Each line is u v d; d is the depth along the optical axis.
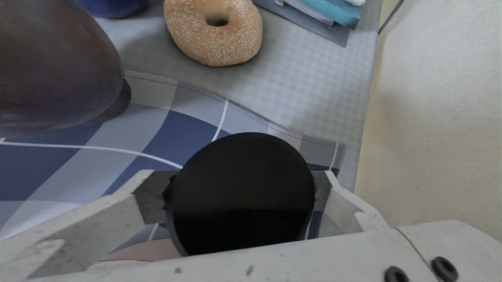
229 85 0.156
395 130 0.195
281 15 0.185
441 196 0.126
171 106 0.137
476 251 0.055
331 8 0.180
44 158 0.109
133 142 0.125
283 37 0.184
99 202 0.052
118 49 0.134
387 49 0.268
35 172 0.107
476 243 0.058
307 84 0.182
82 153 0.115
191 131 0.138
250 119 0.154
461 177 0.117
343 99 0.193
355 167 0.181
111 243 0.055
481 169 0.107
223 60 0.143
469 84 0.130
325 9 0.180
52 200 0.107
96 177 0.115
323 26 0.200
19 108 0.066
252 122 0.155
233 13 0.147
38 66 0.064
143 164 0.124
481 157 0.109
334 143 0.177
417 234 0.057
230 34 0.139
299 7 0.184
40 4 0.063
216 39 0.134
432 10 0.194
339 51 0.205
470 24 0.144
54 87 0.070
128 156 0.123
